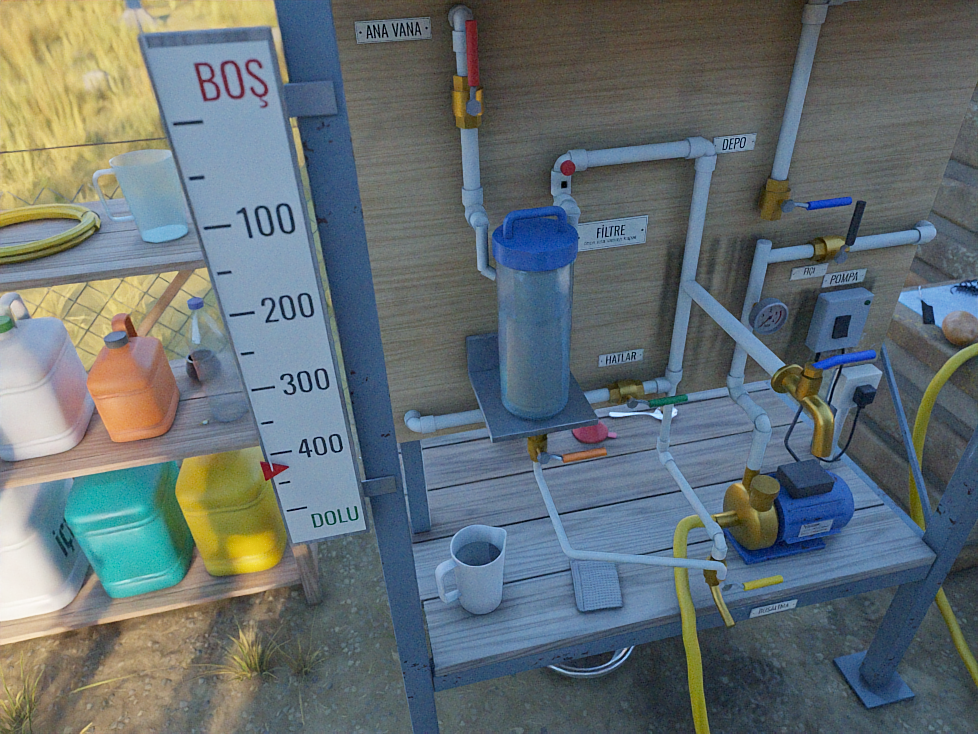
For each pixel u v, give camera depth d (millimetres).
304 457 842
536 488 1562
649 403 1258
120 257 1313
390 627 1839
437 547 1427
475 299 1144
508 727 1604
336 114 652
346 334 787
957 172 2040
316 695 1687
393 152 979
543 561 1387
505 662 1240
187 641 1826
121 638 1842
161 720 1650
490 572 1214
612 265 1168
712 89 1034
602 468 1610
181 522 1866
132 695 1706
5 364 1416
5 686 1666
